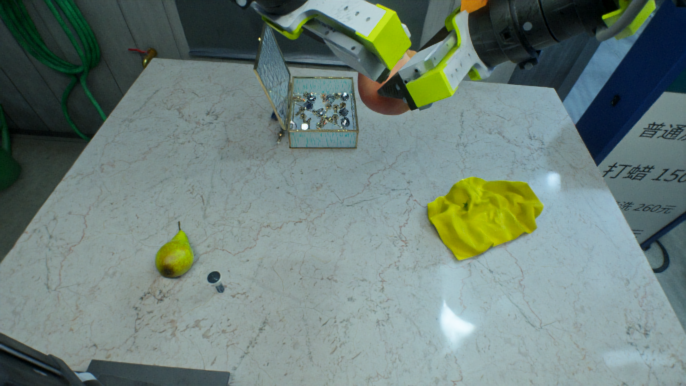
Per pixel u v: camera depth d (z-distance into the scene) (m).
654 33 0.846
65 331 0.512
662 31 0.824
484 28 0.281
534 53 0.285
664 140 0.970
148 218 0.645
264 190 0.700
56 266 0.576
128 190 0.683
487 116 0.886
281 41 1.468
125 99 0.861
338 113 0.857
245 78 0.940
